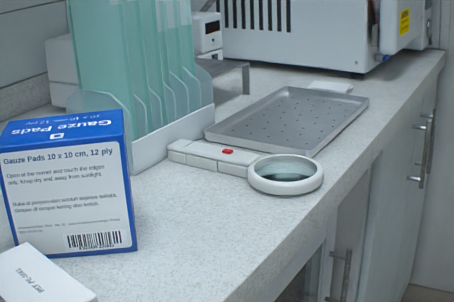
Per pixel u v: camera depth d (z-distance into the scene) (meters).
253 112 0.854
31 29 0.903
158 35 0.649
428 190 1.511
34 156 0.432
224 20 1.151
